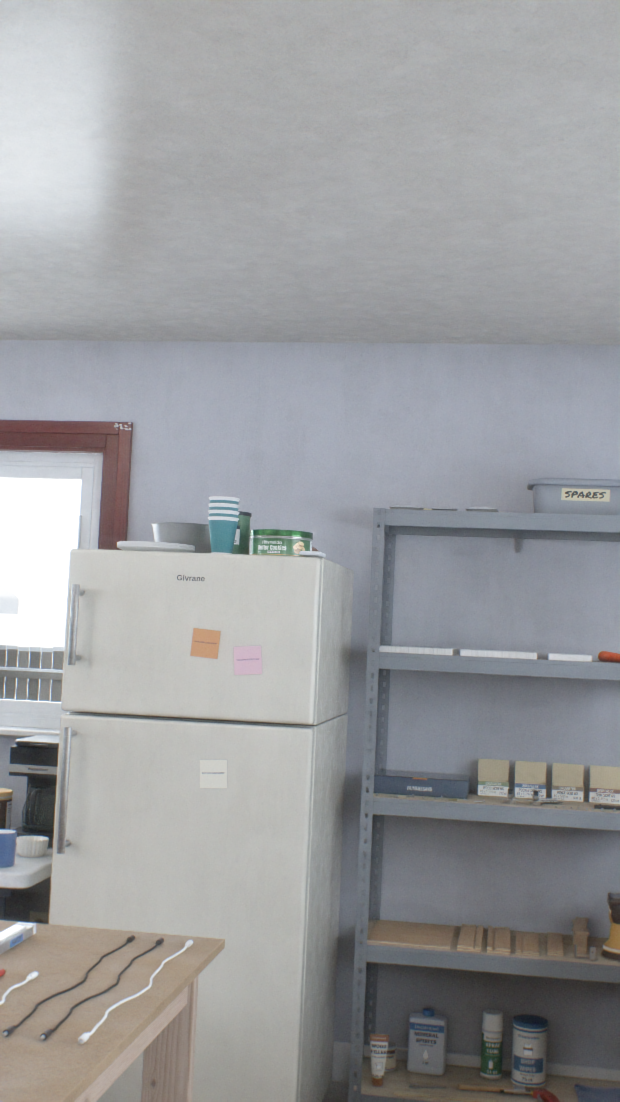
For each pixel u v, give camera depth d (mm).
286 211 3048
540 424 4266
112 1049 1791
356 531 4341
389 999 4220
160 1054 2395
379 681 4286
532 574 4237
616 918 3860
